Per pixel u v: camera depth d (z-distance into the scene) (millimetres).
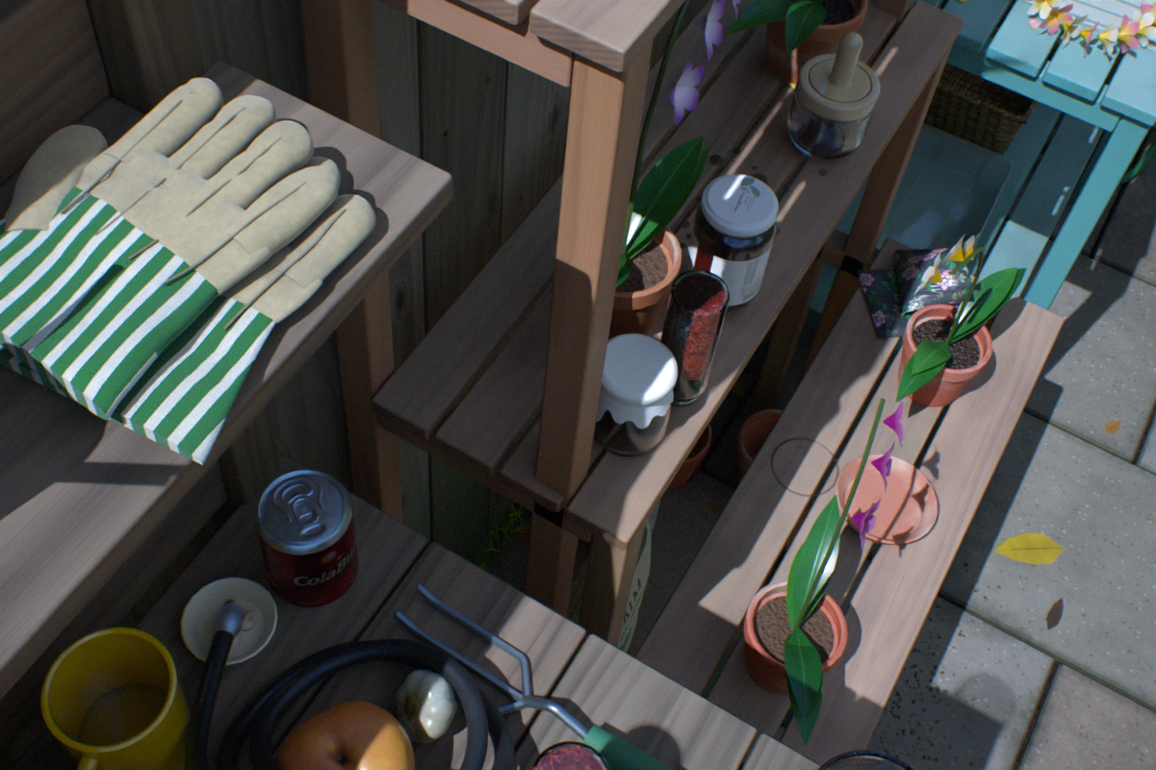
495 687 956
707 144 1380
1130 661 1982
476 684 940
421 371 1187
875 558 1523
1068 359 2310
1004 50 1594
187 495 966
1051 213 2230
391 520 1029
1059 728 1912
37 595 541
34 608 538
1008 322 1742
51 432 586
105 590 923
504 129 1324
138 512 567
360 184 685
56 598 541
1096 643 1995
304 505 927
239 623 943
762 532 1532
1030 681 1951
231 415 600
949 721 1906
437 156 1207
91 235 609
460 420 1159
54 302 589
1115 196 2555
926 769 1862
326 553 922
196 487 973
